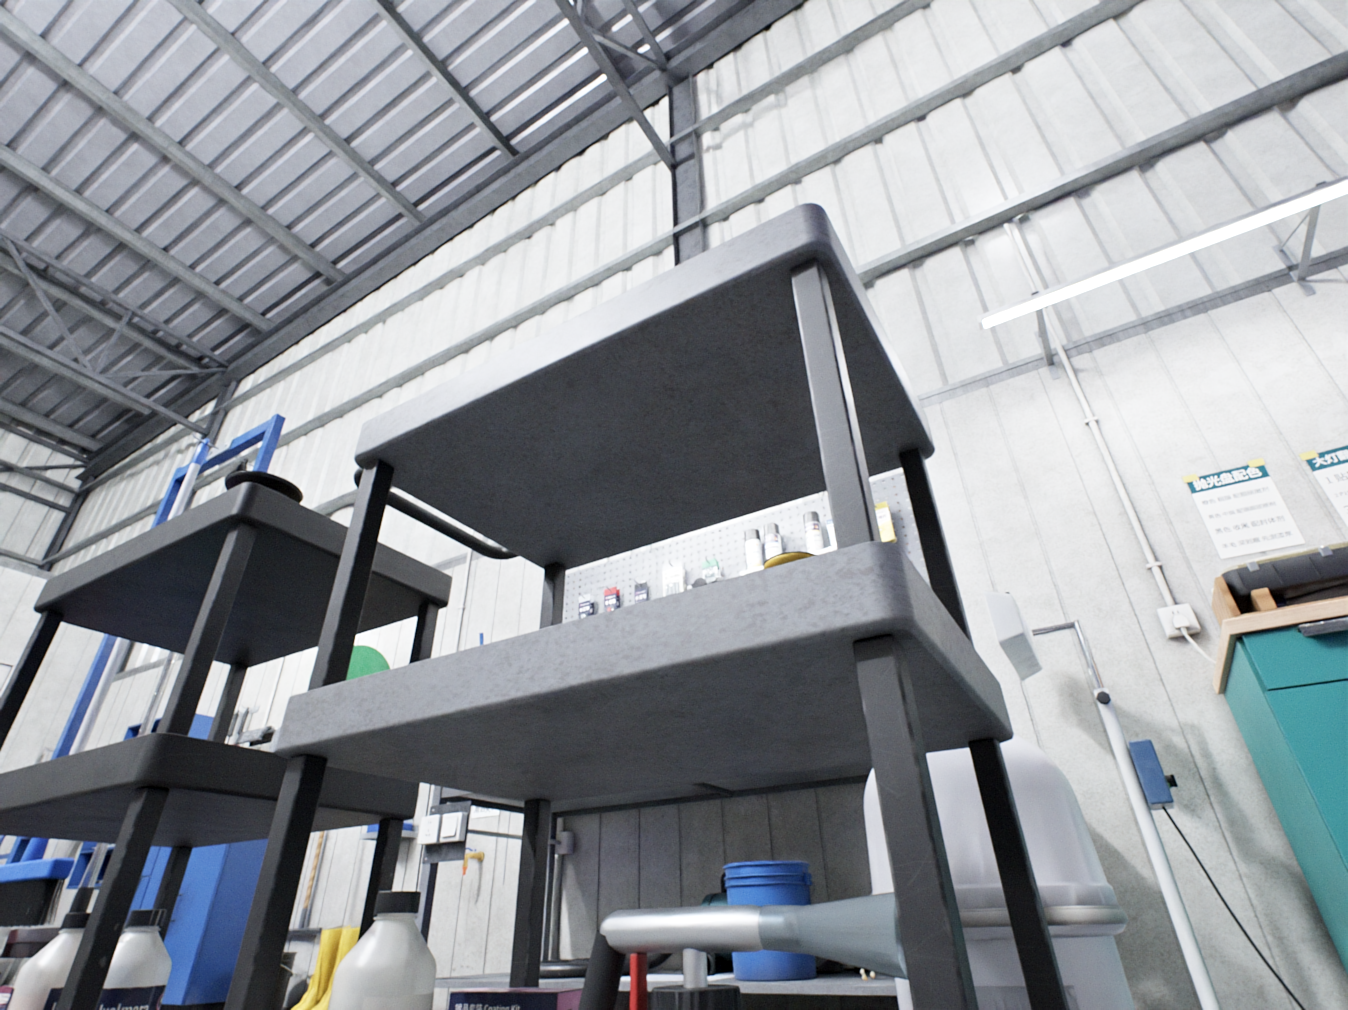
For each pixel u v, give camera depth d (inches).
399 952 24.13
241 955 24.84
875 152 159.68
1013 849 26.19
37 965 33.83
